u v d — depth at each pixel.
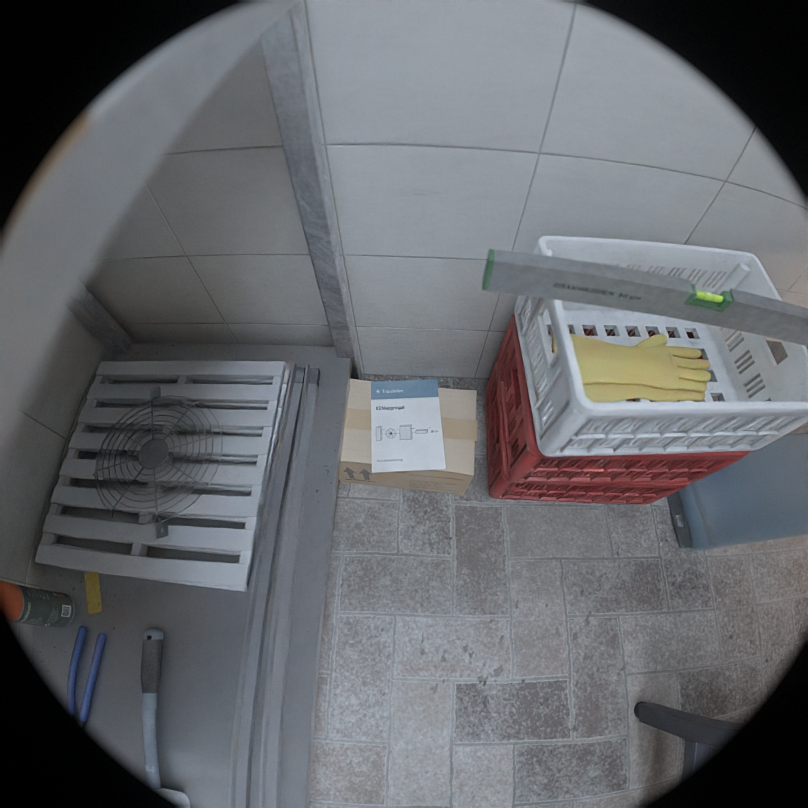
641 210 0.586
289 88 0.385
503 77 0.432
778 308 0.463
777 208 0.537
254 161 0.538
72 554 0.624
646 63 0.390
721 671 0.746
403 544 0.871
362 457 0.790
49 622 0.555
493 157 0.529
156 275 0.744
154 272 0.737
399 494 0.920
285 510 0.670
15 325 0.100
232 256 0.705
